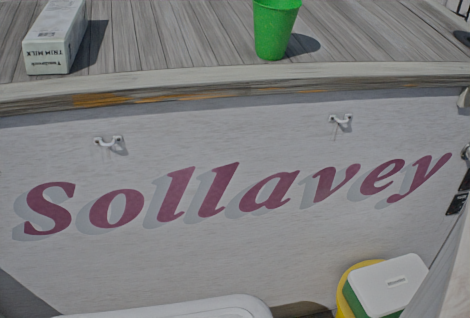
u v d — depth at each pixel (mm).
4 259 869
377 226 1109
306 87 761
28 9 904
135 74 711
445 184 1075
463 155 1011
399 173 996
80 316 736
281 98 783
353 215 1051
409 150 955
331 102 815
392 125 892
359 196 1010
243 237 1000
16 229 823
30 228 831
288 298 1226
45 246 873
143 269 991
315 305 1295
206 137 798
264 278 1129
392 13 1043
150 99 703
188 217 915
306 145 869
